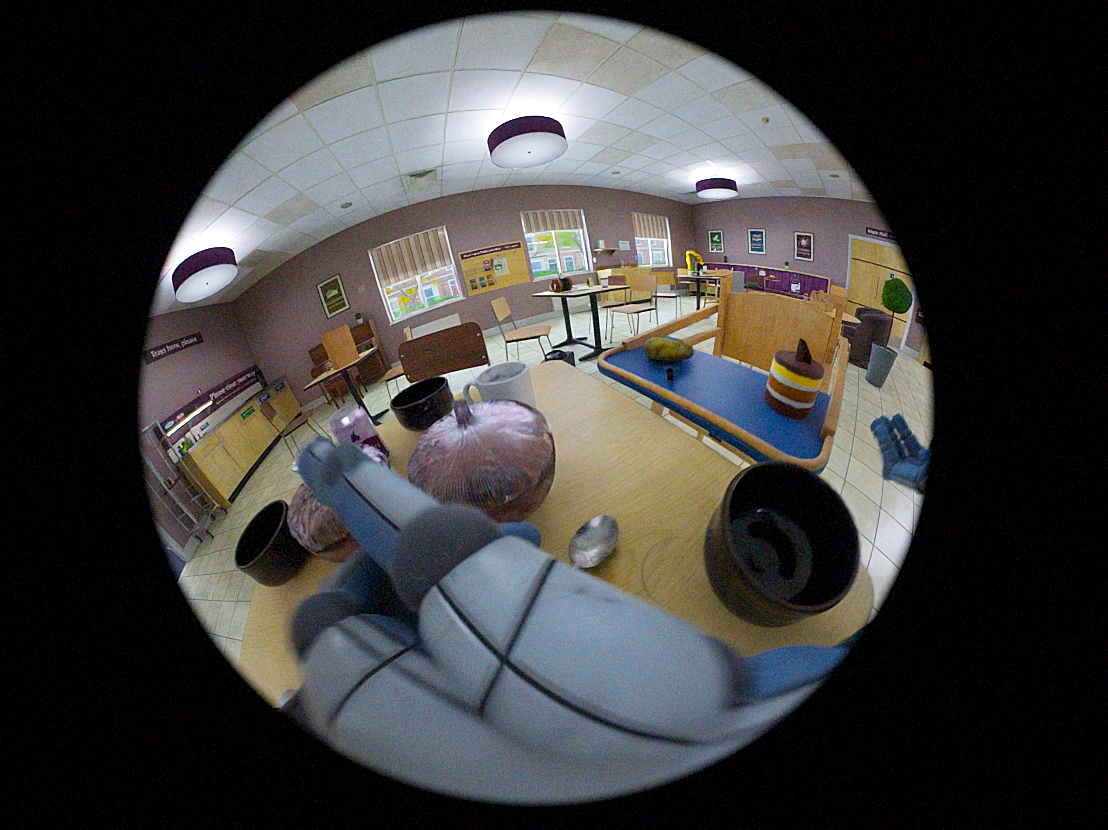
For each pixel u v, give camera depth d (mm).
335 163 1020
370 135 909
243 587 519
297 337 2962
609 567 163
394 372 2103
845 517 61
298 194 1089
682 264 5485
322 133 564
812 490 97
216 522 983
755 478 130
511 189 3319
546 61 534
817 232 1883
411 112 842
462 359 1003
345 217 2198
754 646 65
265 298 2306
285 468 1790
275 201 916
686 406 288
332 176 1186
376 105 590
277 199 914
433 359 1005
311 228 1899
